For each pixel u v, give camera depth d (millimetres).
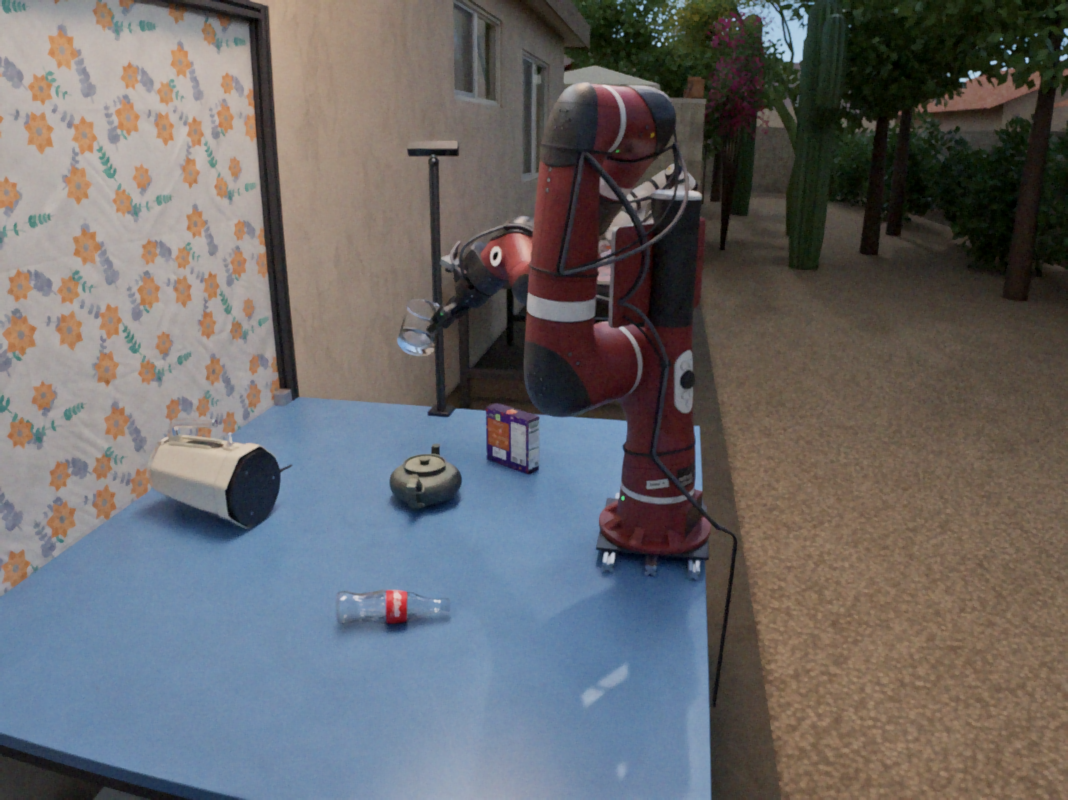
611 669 1059
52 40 1176
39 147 1184
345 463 1714
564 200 1066
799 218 8668
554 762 893
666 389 1269
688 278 1215
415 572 1292
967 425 4024
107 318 1397
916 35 8367
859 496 3206
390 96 3063
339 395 2788
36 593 1181
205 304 1719
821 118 7916
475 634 1132
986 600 2447
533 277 1131
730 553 2714
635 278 1199
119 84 1358
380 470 1682
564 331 1135
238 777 849
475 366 4855
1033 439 3833
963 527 2935
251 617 1154
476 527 1446
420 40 3366
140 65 1409
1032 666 2109
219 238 1751
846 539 2856
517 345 5342
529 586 1258
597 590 1249
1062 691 1996
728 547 2754
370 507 1515
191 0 1482
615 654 1091
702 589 1252
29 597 1168
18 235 1162
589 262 1090
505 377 4007
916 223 14736
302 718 950
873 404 4335
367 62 2794
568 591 1245
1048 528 2913
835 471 3450
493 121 4916
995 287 8134
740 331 5923
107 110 1335
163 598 1191
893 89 8458
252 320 1931
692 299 1239
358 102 2748
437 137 3746
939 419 4109
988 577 2582
